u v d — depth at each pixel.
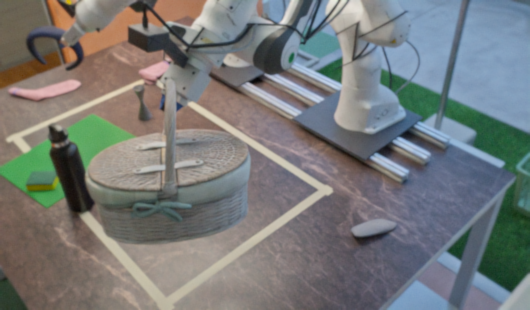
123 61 2.072
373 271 1.226
